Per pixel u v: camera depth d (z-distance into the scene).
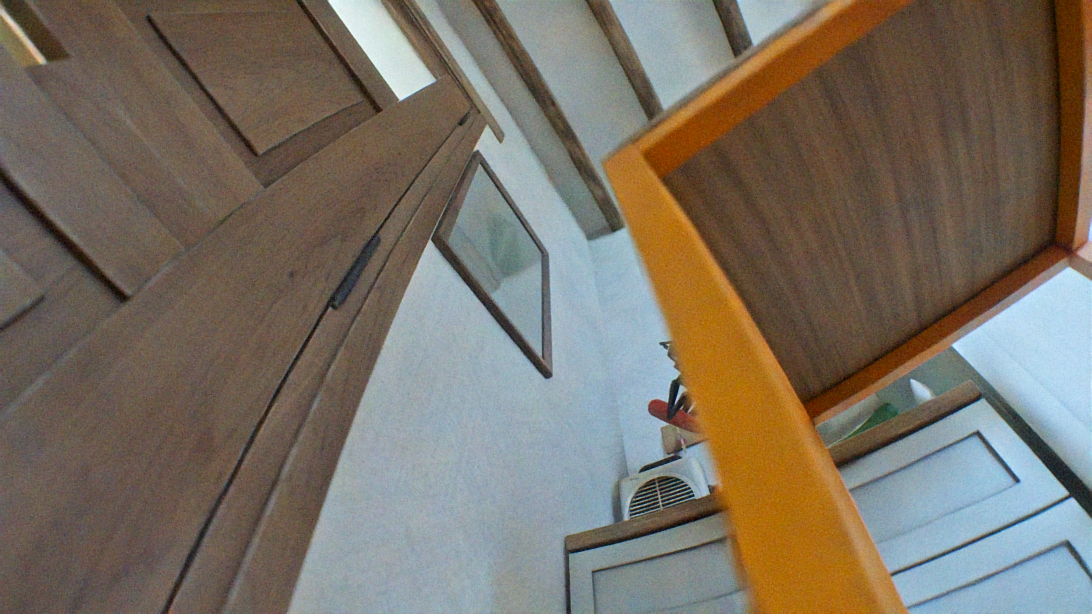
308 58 0.606
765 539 0.085
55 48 0.234
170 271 0.286
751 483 0.098
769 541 0.084
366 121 0.705
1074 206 0.302
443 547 0.438
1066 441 0.342
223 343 0.311
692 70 1.897
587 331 1.501
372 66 0.817
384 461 0.428
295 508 0.299
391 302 0.559
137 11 0.322
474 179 1.095
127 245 0.256
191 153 0.341
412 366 0.552
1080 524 0.284
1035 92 0.261
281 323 0.382
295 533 0.287
